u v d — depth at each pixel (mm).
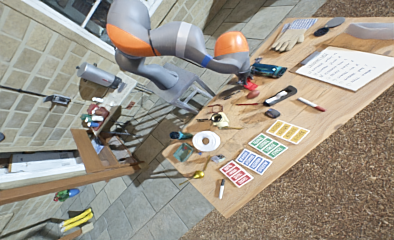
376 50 540
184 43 420
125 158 2102
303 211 1050
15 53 1146
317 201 1026
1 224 2288
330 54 609
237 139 726
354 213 918
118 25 386
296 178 1118
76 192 2722
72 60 1411
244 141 705
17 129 1529
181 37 408
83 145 1696
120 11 374
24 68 1238
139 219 1827
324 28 644
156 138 2064
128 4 375
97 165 1499
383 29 507
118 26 387
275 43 724
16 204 2244
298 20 696
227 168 698
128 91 1503
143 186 1944
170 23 406
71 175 2570
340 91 563
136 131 2356
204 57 447
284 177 1159
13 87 1278
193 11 1853
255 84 737
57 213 3031
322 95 590
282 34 735
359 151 983
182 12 1771
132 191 2029
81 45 1374
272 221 1124
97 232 2187
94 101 1861
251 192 630
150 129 2186
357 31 563
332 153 1052
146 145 2134
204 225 1387
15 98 1340
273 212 1135
